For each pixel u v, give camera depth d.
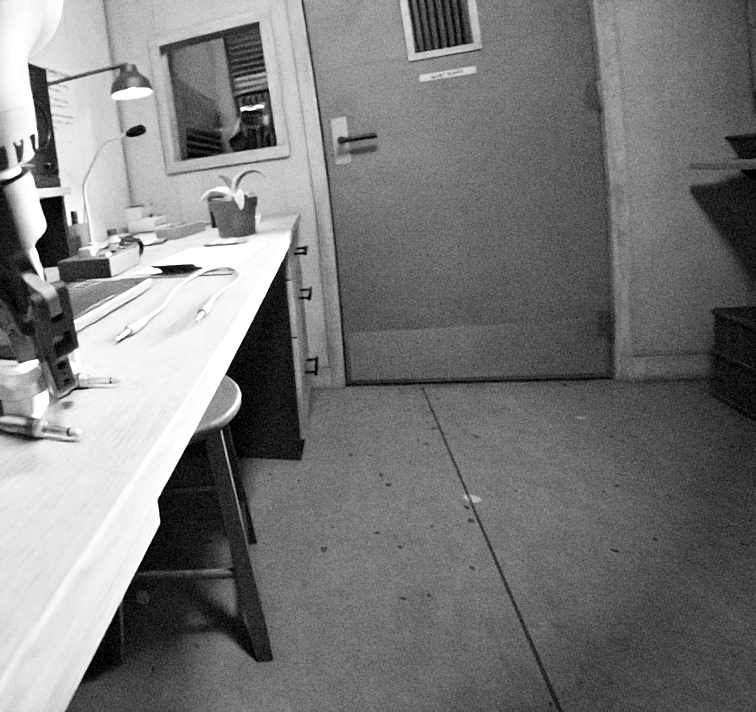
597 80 1.379
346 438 1.453
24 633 0.150
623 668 0.629
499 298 1.572
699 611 0.682
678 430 1.137
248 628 0.837
